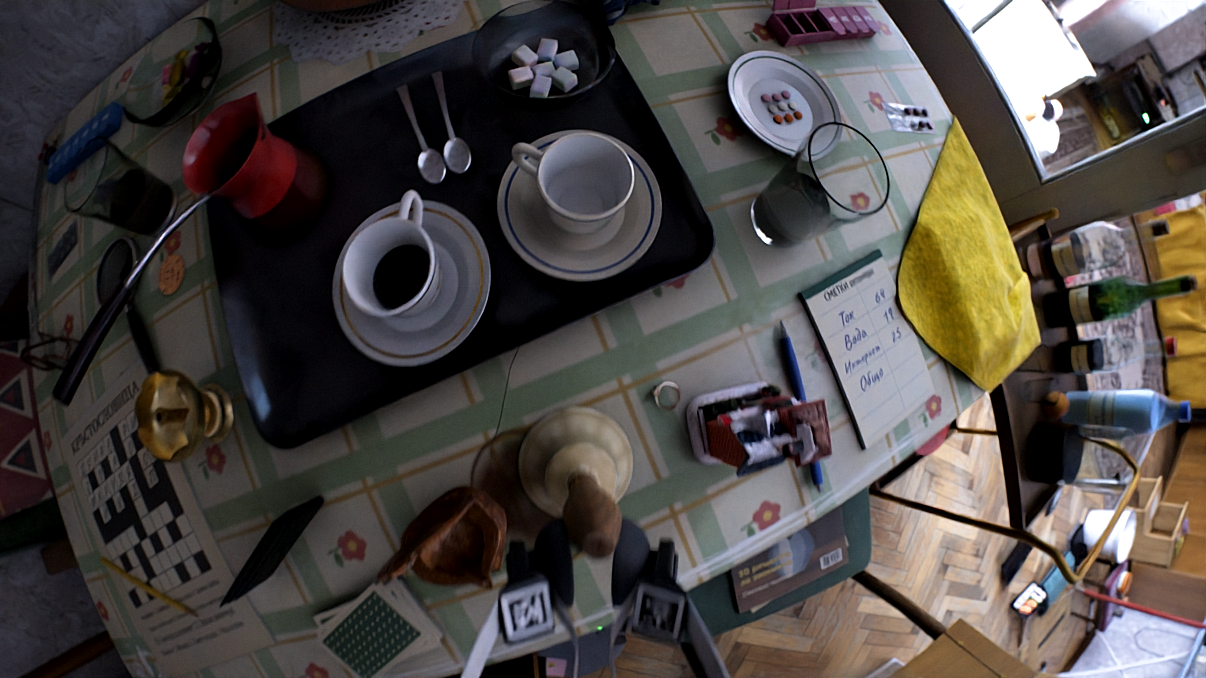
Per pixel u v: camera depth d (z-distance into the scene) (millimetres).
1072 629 1236
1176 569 846
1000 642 1156
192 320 280
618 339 322
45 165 252
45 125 260
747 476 324
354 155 309
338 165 307
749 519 320
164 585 244
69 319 252
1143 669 730
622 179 285
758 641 1046
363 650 261
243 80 303
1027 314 378
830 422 336
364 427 293
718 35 364
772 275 342
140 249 274
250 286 288
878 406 337
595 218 263
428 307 281
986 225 370
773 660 1044
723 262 338
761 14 375
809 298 338
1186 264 1208
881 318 346
